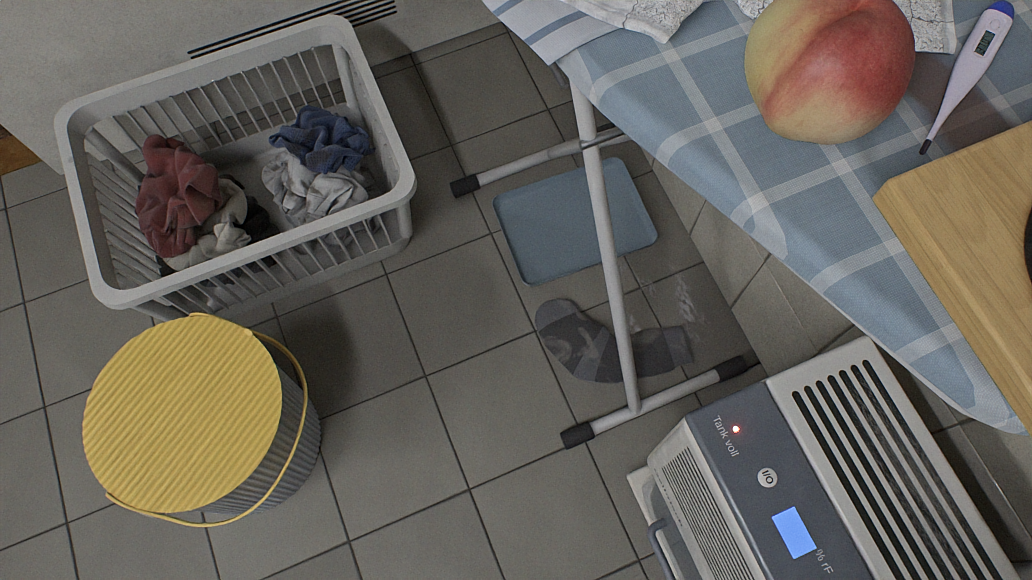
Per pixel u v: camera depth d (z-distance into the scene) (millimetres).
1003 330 297
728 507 705
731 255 1197
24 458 1210
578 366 1233
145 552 1156
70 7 1099
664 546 1116
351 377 1252
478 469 1195
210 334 1017
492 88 1458
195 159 1173
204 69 1196
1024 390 292
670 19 423
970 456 806
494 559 1145
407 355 1265
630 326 1278
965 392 369
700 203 1236
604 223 955
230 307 1242
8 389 1252
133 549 1158
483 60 1482
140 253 1208
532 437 1212
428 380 1250
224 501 996
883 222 394
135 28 1175
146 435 967
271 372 996
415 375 1252
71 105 1162
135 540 1163
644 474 1154
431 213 1361
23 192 1388
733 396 725
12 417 1235
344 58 1265
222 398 984
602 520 1164
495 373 1252
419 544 1155
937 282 317
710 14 444
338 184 1218
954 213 316
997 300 302
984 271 307
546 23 441
